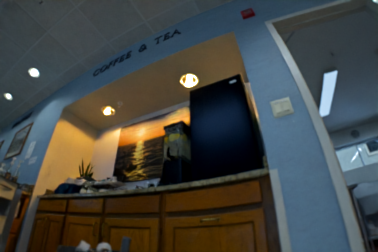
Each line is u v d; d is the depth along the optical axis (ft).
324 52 7.182
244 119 4.353
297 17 4.592
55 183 6.747
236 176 3.388
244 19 5.442
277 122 3.378
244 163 3.832
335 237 2.077
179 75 6.795
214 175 3.997
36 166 6.606
